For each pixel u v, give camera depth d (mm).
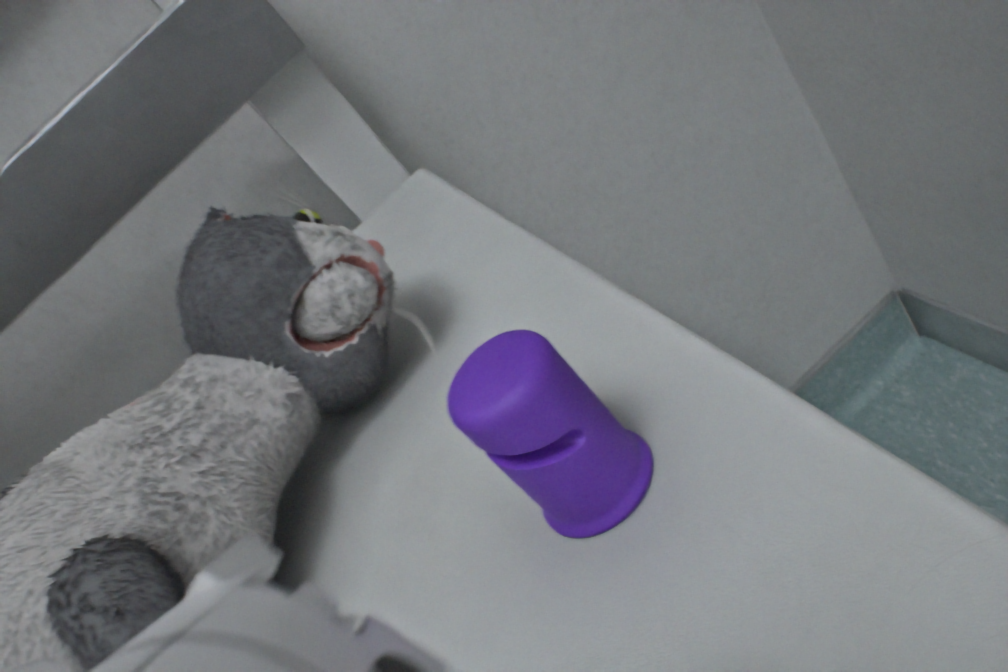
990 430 1115
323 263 398
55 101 746
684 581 268
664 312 1081
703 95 985
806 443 274
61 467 356
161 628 62
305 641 63
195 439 371
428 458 393
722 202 1051
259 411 396
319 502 424
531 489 293
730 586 257
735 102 1004
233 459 374
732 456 288
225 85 644
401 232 579
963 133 852
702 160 1017
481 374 281
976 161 869
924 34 790
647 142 980
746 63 990
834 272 1164
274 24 641
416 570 348
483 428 271
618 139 965
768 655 236
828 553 245
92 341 833
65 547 323
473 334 439
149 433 368
